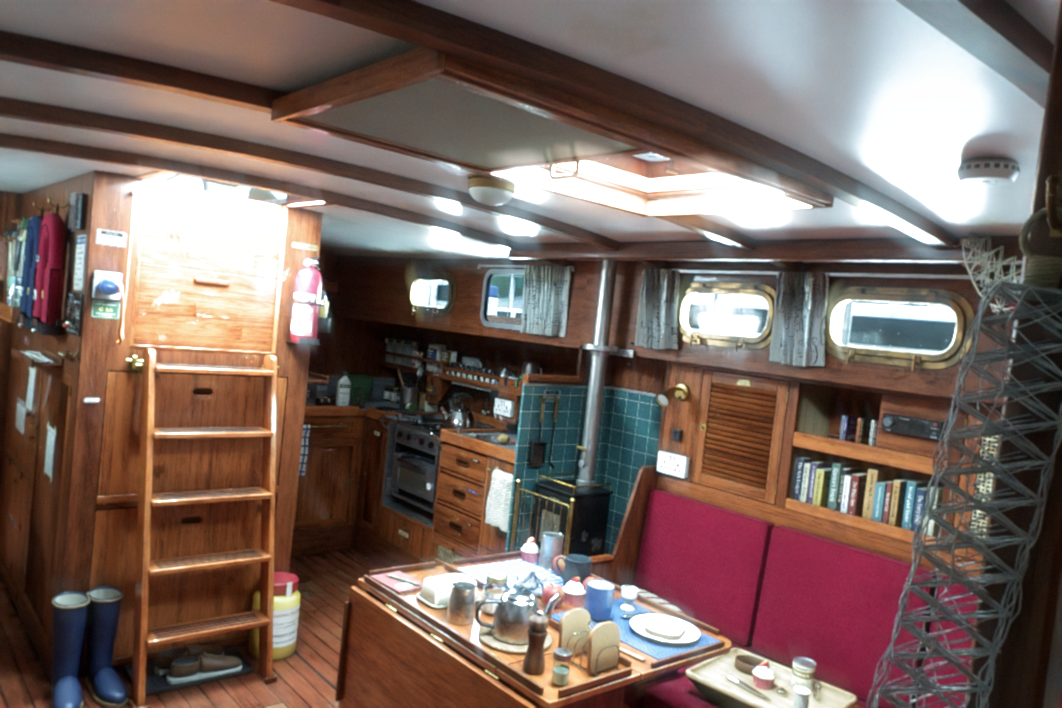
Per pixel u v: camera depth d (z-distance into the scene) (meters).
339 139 1.939
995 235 2.029
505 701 1.777
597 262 3.540
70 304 3.069
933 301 2.418
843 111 1.306
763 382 3.007
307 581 4.368
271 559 3.221
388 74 1.172
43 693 2.942
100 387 3.017
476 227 3.258
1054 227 0.606
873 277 2.582
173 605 3.281
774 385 2.971
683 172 2.038
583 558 2.496
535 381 3.424
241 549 3.443
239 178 2.659
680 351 3.162
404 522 4.583
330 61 1.285
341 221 3.724
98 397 3.016
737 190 1.942
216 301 3.273
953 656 0.630
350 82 1.262
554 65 1.148
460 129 1.450
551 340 3.747
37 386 3.580
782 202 1.858
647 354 3.292
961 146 1.422
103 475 3.057
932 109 1.250
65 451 3.081
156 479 3.184
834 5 0.910
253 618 3.189
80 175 3.115
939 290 2.419
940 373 2.411
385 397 5.557
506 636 1.960
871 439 2.721
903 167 1.599
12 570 3.811
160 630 2.997
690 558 3.110
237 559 3.137
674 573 3.157
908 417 2.573
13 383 4.072
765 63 1.122
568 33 1.068
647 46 1.094
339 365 5.405
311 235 3.498
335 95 1.300
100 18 1.138
